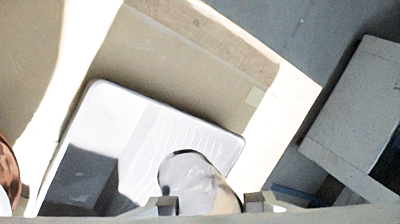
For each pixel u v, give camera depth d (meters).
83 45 0.315
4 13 0.269
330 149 1.696
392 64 1.578
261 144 0.493
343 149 1.640
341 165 1.620
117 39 0.329
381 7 1.866
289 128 0.509
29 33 0.286
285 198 2.145
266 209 0.150
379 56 1.646
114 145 0.374
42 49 0.297
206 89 0.405
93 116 0.348
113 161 0.381
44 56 0.301
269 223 0.108
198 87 0.398
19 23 0.279
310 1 1.582
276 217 0.112
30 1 0.276
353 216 0.107
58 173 0.353
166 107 0.341
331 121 1.745
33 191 0.348
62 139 0.331
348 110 1.689
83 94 0.326
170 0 0.339
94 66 0.328
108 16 0.315
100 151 0.368
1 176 0.255
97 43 0.321
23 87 0.302
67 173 0.359
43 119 0.324
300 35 1.638
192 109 0.407
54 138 0.337
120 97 0.354
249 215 0.116
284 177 2.043
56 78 0.314
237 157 0.420
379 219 0.103
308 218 0.109
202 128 0.394
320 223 0.105
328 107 1.787
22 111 0.310
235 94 0.430
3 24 0.272
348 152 1.614
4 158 0.260
